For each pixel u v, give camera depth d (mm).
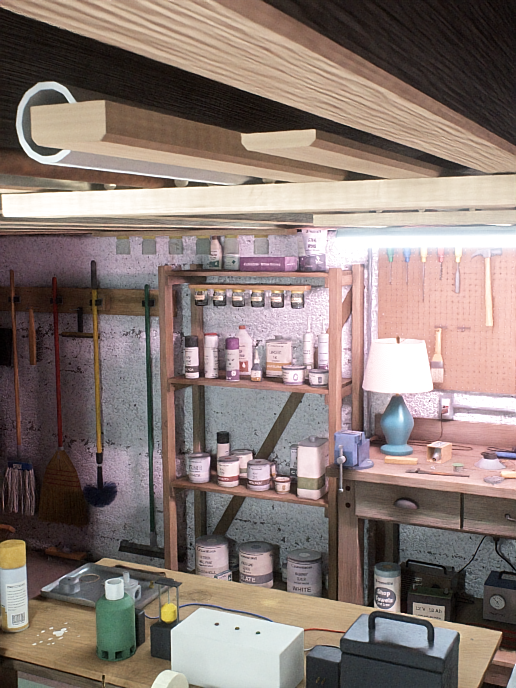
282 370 3900
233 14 162
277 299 3810
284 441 4259
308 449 3843
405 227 3098
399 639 1660
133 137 364
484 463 3428
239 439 4372
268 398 4271
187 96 918
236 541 4452
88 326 4711
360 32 214
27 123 456
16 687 2150
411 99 265
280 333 4212
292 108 1165
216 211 647
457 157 448
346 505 3481
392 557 3950
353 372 3985
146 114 372
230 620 1897
